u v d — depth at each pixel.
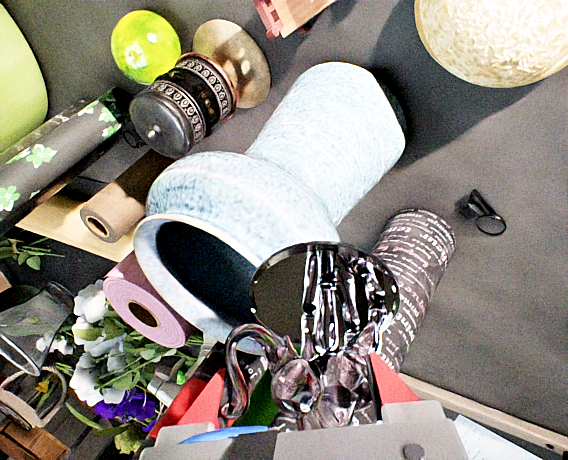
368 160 0.404
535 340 0.544
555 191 0.423
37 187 0.538
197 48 0.504
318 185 0.366
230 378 0.224
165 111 0.420
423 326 0.622
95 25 0.569
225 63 0.482
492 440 0.706
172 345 0.538
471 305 0.557
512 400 0.629
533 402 0.612
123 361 1.108
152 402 1.442
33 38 0.640
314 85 0.418
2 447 3.622
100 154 0.658
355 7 0.405
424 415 0.178
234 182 0.307
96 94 0.650
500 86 0.360
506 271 0.502
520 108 0.393
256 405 0.539
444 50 0.352
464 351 0.614
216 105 0.455
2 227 0.569
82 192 0.838
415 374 0.699
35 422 1.870
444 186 0.473
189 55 0.461
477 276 0.525
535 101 0.384
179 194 0.325
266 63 0.481
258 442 0.163
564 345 0.528
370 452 0.158
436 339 0.626
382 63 0.424
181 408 0.476
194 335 0.935
